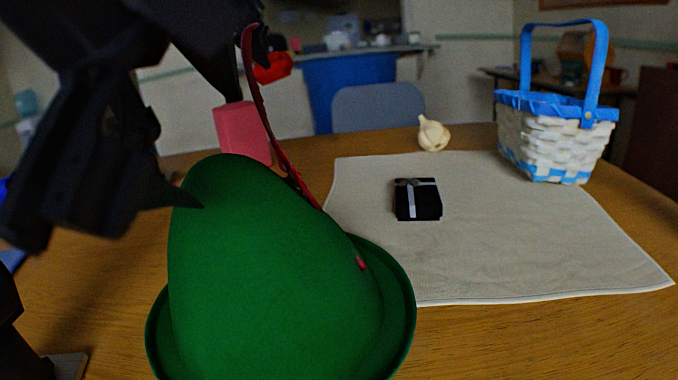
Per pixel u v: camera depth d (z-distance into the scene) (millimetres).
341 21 5550
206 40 62
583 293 216
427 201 356
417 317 237
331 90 1866
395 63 1927
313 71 1877
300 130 3111
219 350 180
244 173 222
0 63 2689
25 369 153
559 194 367
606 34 260
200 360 187
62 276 333
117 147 83
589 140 331
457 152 550
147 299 288
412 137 664
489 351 194
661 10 977
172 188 128
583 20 282
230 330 180
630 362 149
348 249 236
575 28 1705
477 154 530
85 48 76
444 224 349
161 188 119
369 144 651
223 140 566
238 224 198
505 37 2570
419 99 1173
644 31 1130
